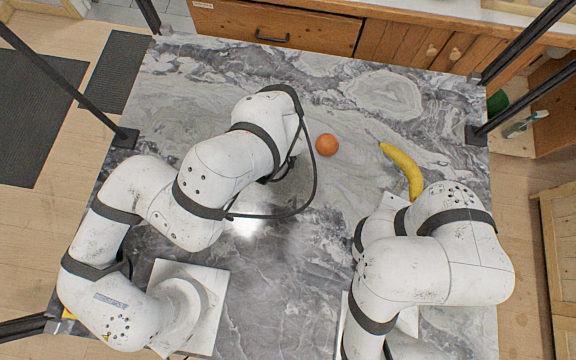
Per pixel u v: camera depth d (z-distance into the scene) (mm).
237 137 378
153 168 392
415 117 864
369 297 331
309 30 1011
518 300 1484
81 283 421
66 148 1660
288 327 682
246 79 887
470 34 924
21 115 1709
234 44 925
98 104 1748
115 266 448
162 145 813
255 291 704
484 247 329
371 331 338
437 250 326
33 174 1602
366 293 335
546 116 1587
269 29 1036
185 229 363
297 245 740
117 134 770
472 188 802
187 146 814
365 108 869
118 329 405
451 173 813
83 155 1650
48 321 647
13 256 1474
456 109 877
